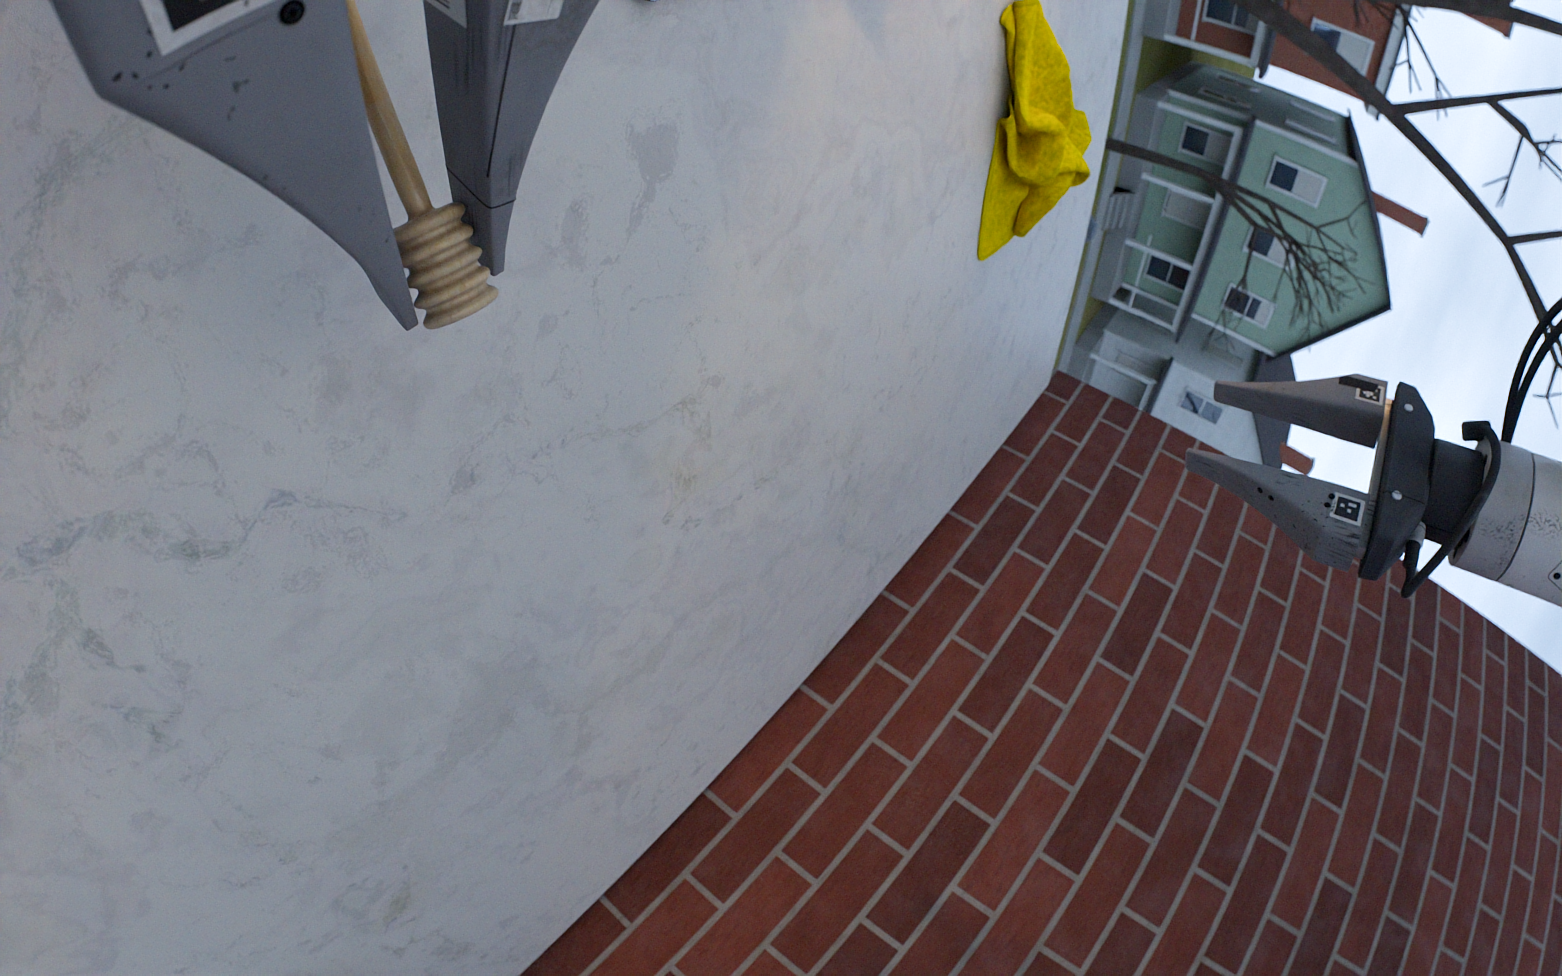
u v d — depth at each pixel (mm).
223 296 161
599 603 413
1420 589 833
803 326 438
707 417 406
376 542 258
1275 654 819
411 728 326
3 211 89
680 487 421
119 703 177
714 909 708
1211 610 884
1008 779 774
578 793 517
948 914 676
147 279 137
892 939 665
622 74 234
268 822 264
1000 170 545
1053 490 1068
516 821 460
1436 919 503
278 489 209
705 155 293
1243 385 336
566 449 326
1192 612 888
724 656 607
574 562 374
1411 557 226
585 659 431
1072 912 653
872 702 866
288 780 266
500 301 252
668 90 255
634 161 265
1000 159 537
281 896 288
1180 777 734
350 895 339
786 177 346
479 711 367
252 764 244
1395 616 813
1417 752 663
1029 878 689
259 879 270
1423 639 774
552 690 418
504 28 83
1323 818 649
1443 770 632
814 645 803
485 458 287
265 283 171
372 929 372
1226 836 670
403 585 281
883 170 414
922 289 551
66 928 166
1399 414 253
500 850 462
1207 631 863
